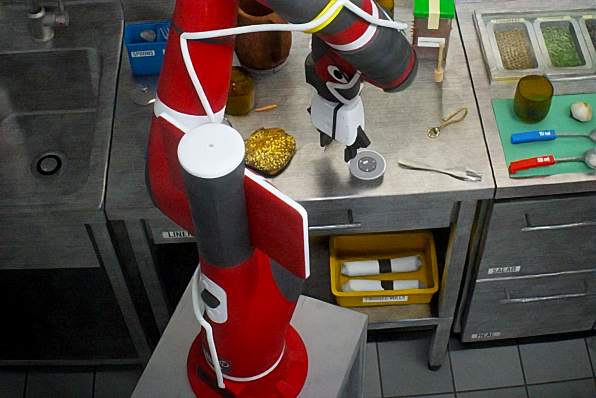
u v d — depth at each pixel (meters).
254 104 1.986
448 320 2.281
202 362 1.489
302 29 1.186
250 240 1.247
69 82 2.179
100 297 2.444
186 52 1.293
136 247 1.953
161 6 2.144
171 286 2.337
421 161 1.875
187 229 1.393
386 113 1.965
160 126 1.237
